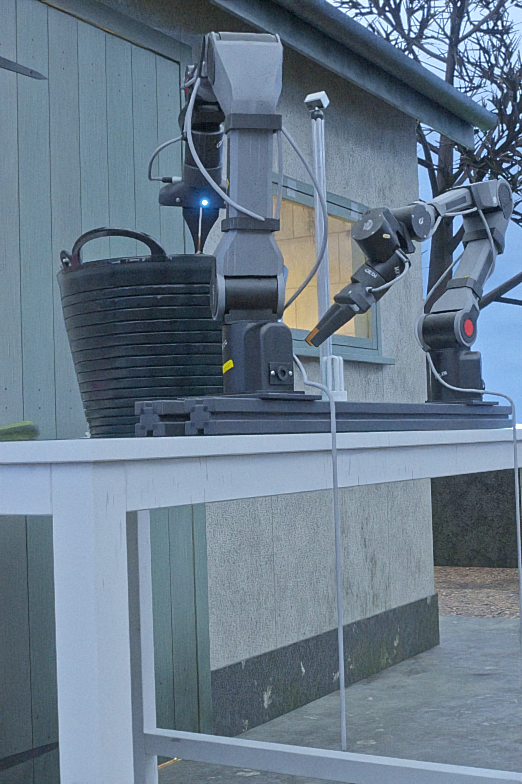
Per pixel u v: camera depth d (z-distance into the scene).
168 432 1.254
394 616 4.485
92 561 1.029
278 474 1.315
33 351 2.771
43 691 2.738
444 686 4.048
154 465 1.113
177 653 3.219
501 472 7.575
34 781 2.693
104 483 1.046
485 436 1.873
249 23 3.400
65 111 2.917
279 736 3.438
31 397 2.757
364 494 4.335
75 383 2.900
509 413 2.017
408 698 3.882
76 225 2.934
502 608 5.808
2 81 2.721
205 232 1.739
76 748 1.035
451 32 25.039
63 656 1.045
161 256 1.599
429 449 1.696
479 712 3.647
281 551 3.777
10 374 2.698
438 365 1.903
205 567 3.363
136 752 2.656
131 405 1.640
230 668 3.454
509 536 7.537
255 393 1.312
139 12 3.240
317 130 2.450
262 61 1.333
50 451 1.044
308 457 1.378
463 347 1.905
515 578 6.986
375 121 4.596
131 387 1.636
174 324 1.613
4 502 1.086
